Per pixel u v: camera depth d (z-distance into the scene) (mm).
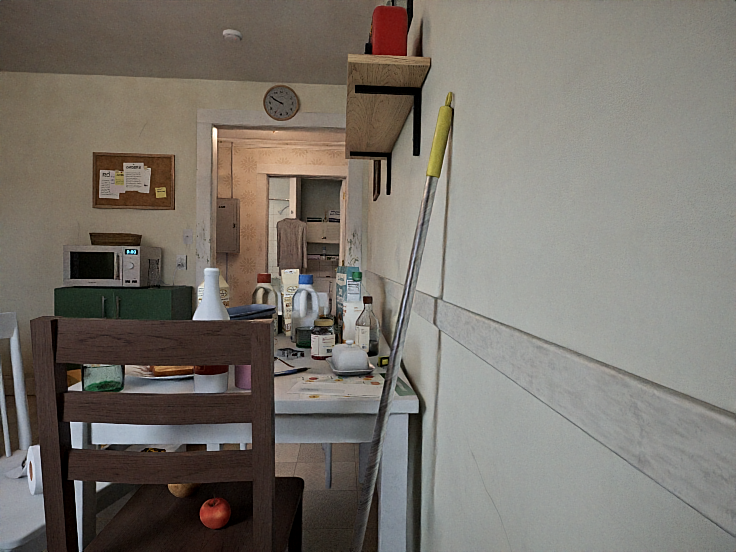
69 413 819
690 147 264
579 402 355
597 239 359
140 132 3548
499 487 569
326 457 2158
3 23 2755
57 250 3533
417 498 1156
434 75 1023
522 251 508
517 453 513
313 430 1061
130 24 2741
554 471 425
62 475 829
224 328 805
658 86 292
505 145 567
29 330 3536
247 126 3611
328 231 7651
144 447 1978
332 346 1436
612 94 342
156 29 2796
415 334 1227
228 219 5291
